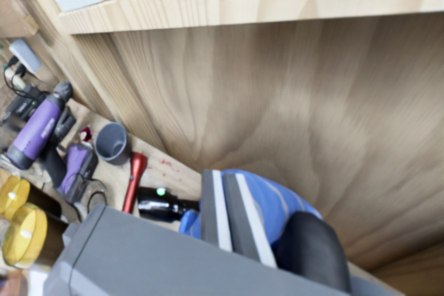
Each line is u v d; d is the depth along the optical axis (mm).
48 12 302
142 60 359
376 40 134
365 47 140
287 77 194
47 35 438
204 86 289
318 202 290
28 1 398
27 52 615
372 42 136
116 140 456
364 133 180
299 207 164
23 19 359
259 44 191
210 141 390
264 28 178
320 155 230
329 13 82
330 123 196
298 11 89
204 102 316
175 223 296
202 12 122
